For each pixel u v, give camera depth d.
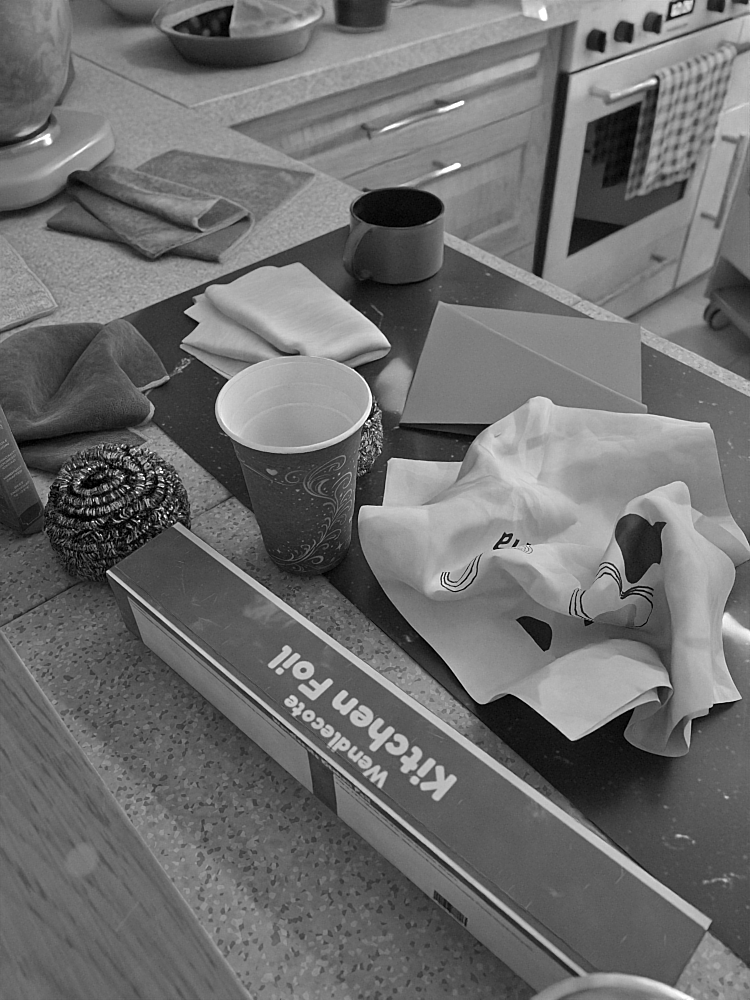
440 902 0.346
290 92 1.132
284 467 0.409
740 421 0.576
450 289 0.709
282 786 0.390
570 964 0.290
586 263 1.892
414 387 0.604
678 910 0.302
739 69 1.893
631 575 0.418
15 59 0.755
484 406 0.575
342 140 1.289
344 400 0.451
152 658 0.443
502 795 0.335
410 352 0.642
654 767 0.392
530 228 1.727
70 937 0.274
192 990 0.262
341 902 0.352
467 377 0.603
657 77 1.602
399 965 0.334
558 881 0.310
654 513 0.415
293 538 0.452
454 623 0.452
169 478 0.476
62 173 0.839
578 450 0.530
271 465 0.409
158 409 0.596
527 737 0.405
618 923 0.299
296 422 0.471
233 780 0.393
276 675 0.378
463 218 1.571
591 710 0.355
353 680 0.376
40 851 0.295
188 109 1.039
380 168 1.365
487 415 0.567
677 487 0.455
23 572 0.489
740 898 0.348
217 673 0.386
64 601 0.472
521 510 0.468
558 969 0.298
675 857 0.361
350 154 1.308
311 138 1.244
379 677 0.376
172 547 0.436
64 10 0.791
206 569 0.425
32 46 0.761
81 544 0.455
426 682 0.430
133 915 0.279
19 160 0.831
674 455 0.497
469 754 0.348
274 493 0.427
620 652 0.402
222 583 0.418
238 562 0.492
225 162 0.905
